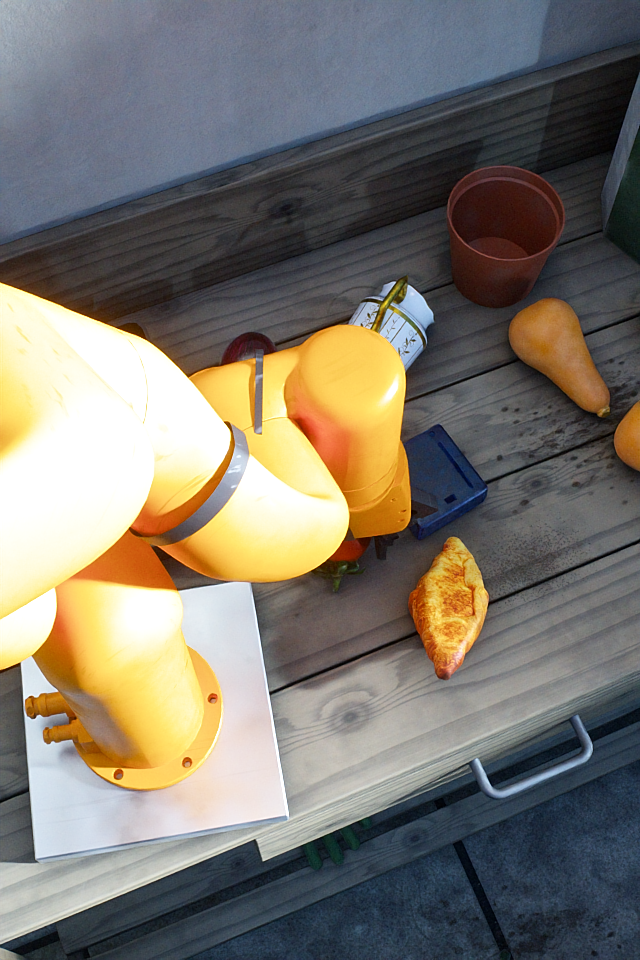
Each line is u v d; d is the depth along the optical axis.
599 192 1.239
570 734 1.684
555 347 1.090
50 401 0.468
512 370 1.144
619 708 1.700
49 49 0.889
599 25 1.119
